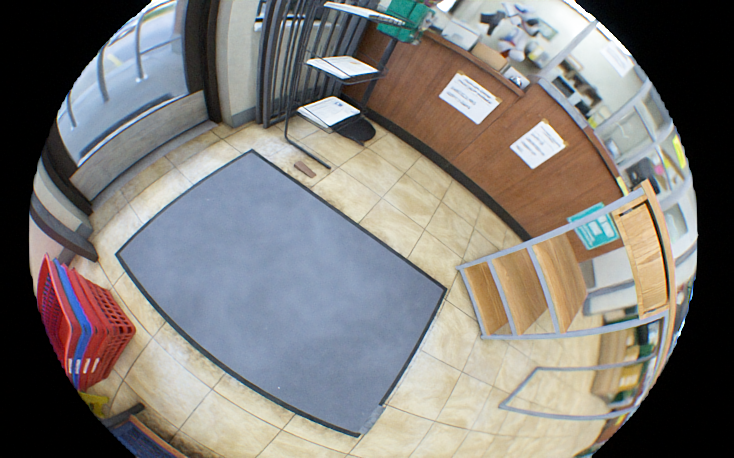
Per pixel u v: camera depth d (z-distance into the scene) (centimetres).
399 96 115.7
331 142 116.5
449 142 124.3
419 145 137.9
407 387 72.8
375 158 123.0
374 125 139.4
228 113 88.1
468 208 135.0
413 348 81.0
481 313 95.2
